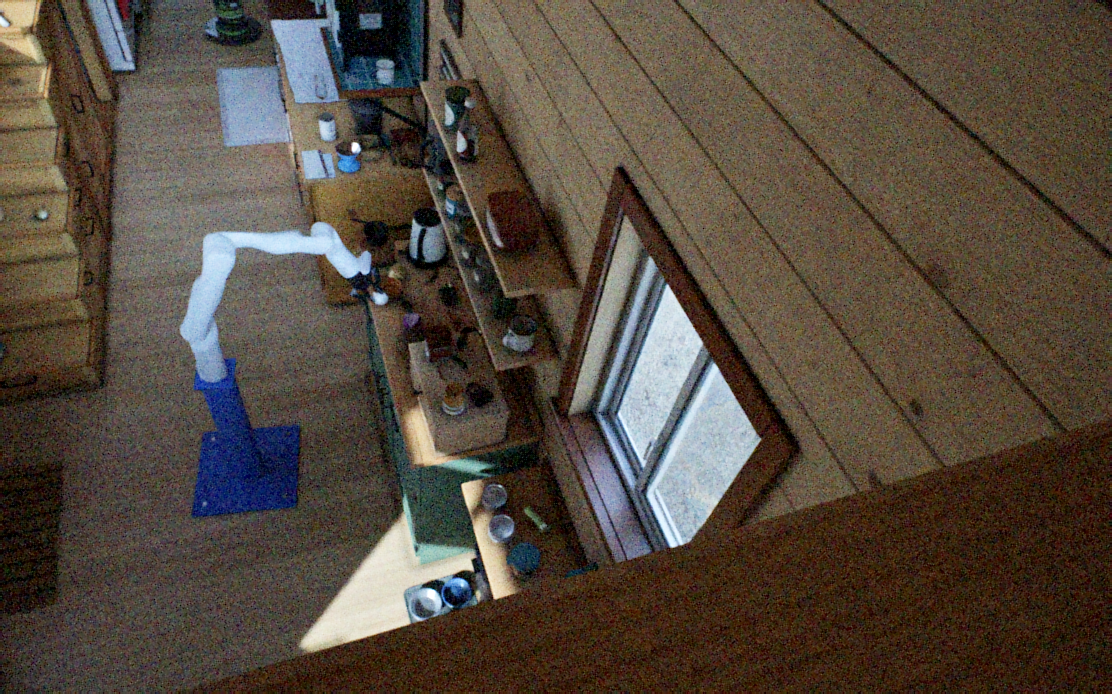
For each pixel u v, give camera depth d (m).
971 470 0.141
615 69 1.570
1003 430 0.817
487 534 2.387
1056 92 0.700
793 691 0.108
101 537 3.010
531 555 2.272
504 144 2.370
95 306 3.608
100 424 3.342
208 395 2.750
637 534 2.040
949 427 0.887
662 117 1.415
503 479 2.527
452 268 3.049
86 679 2.669
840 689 0.109
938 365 0.887
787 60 1.051
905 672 0.112
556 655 0.107
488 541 2.371
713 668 0.109
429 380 2.422
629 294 1.885
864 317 0.992
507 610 0.111
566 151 1.914
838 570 0.122
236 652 2.796
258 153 4.764
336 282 3.879
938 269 0.864
